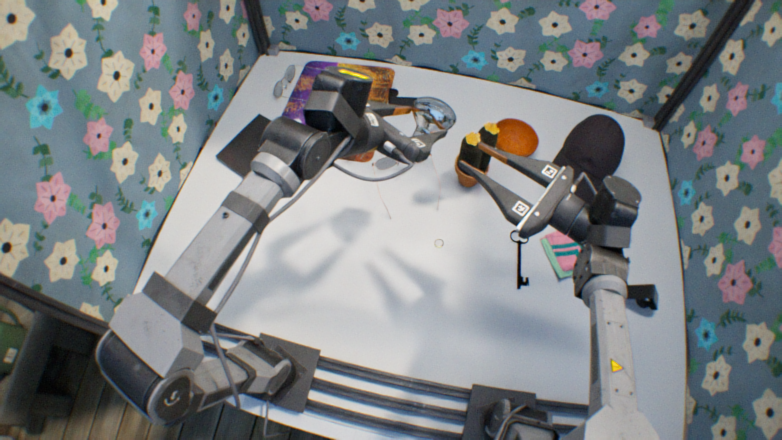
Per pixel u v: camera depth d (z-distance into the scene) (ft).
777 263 1.586
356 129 1.414
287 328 2.425
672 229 2.760
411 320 2.459
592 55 2.935
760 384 1.484
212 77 3.016
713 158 2.369
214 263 1.045
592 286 1.327
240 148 3.083
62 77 1.573
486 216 2.822
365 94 1.395
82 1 1.535
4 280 1.323
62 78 1.575
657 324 2.387
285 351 2.258
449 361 2.328
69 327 4.142
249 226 1.123
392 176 1.541
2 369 3.208
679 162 2.872
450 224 2.791
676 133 2.991
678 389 2.144
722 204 2.225
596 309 1.240
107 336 0.934
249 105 3.374
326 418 2.154
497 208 2.854
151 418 0.881
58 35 1.461
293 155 1.212
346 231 2.764
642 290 2.327
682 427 2.009
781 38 1.617
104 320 2.241
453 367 2.309
